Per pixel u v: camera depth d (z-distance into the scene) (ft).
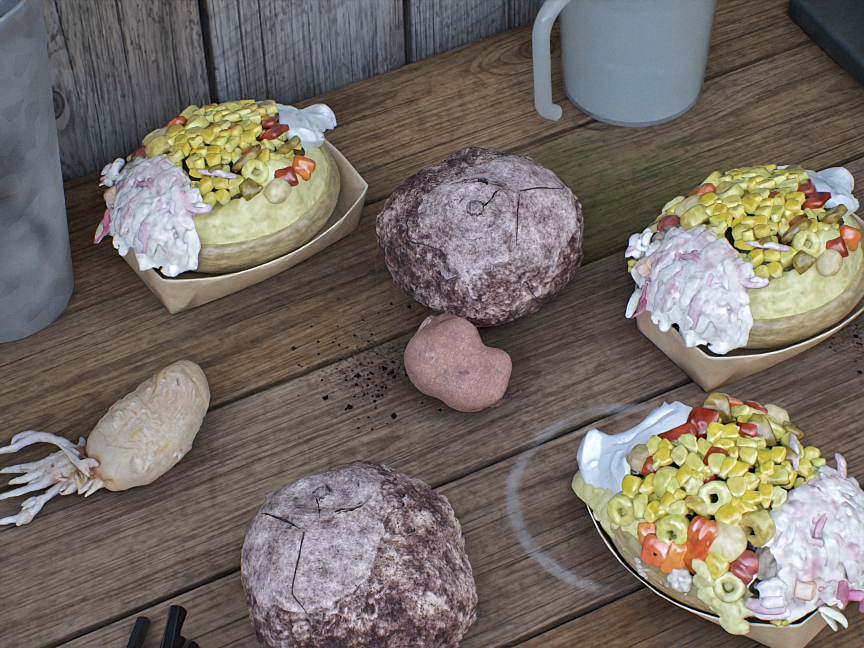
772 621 3.642
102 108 4.639
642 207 4.602
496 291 4.171
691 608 3.806
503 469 4.090
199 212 4.251
